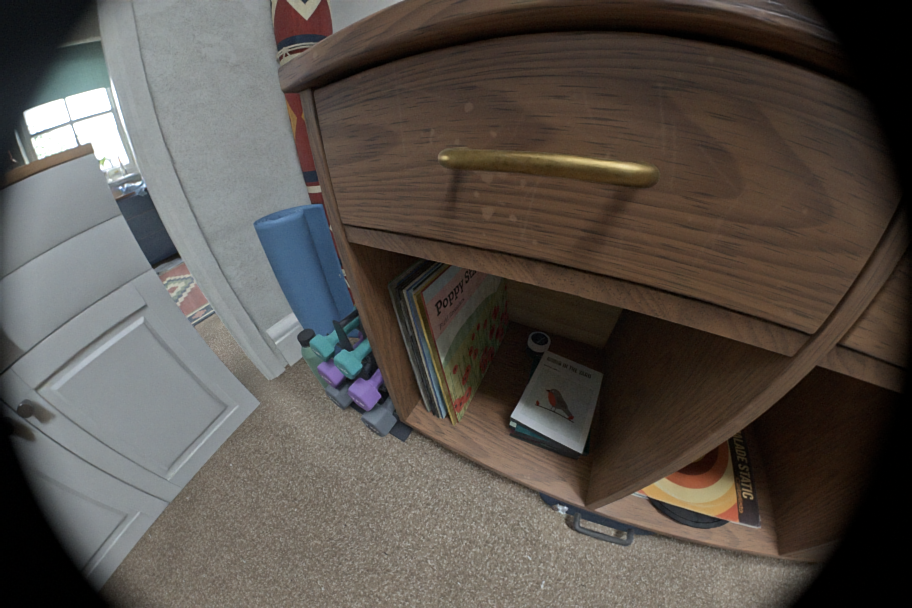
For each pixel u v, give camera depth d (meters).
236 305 0.567
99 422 0.240
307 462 0.509
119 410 0.281
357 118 0.145
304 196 0.687
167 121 0.317
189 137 0.369
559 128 0.097
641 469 0.208
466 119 0.115
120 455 0.268
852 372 0.056
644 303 0.121
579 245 0.122
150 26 0.200
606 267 0.121
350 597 0.287
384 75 0.120
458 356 0.401
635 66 0.068
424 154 0.138
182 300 1.138
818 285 0.060
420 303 0.293
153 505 0.311
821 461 0.151
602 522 0.361
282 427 0.582
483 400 0.487
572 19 0.068
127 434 0.290
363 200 0.184
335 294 0.794
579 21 0.069
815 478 0.149
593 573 0.301
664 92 0.068
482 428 0.436
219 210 0.483
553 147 0.103
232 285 0.559
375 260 0.274
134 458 0.297
